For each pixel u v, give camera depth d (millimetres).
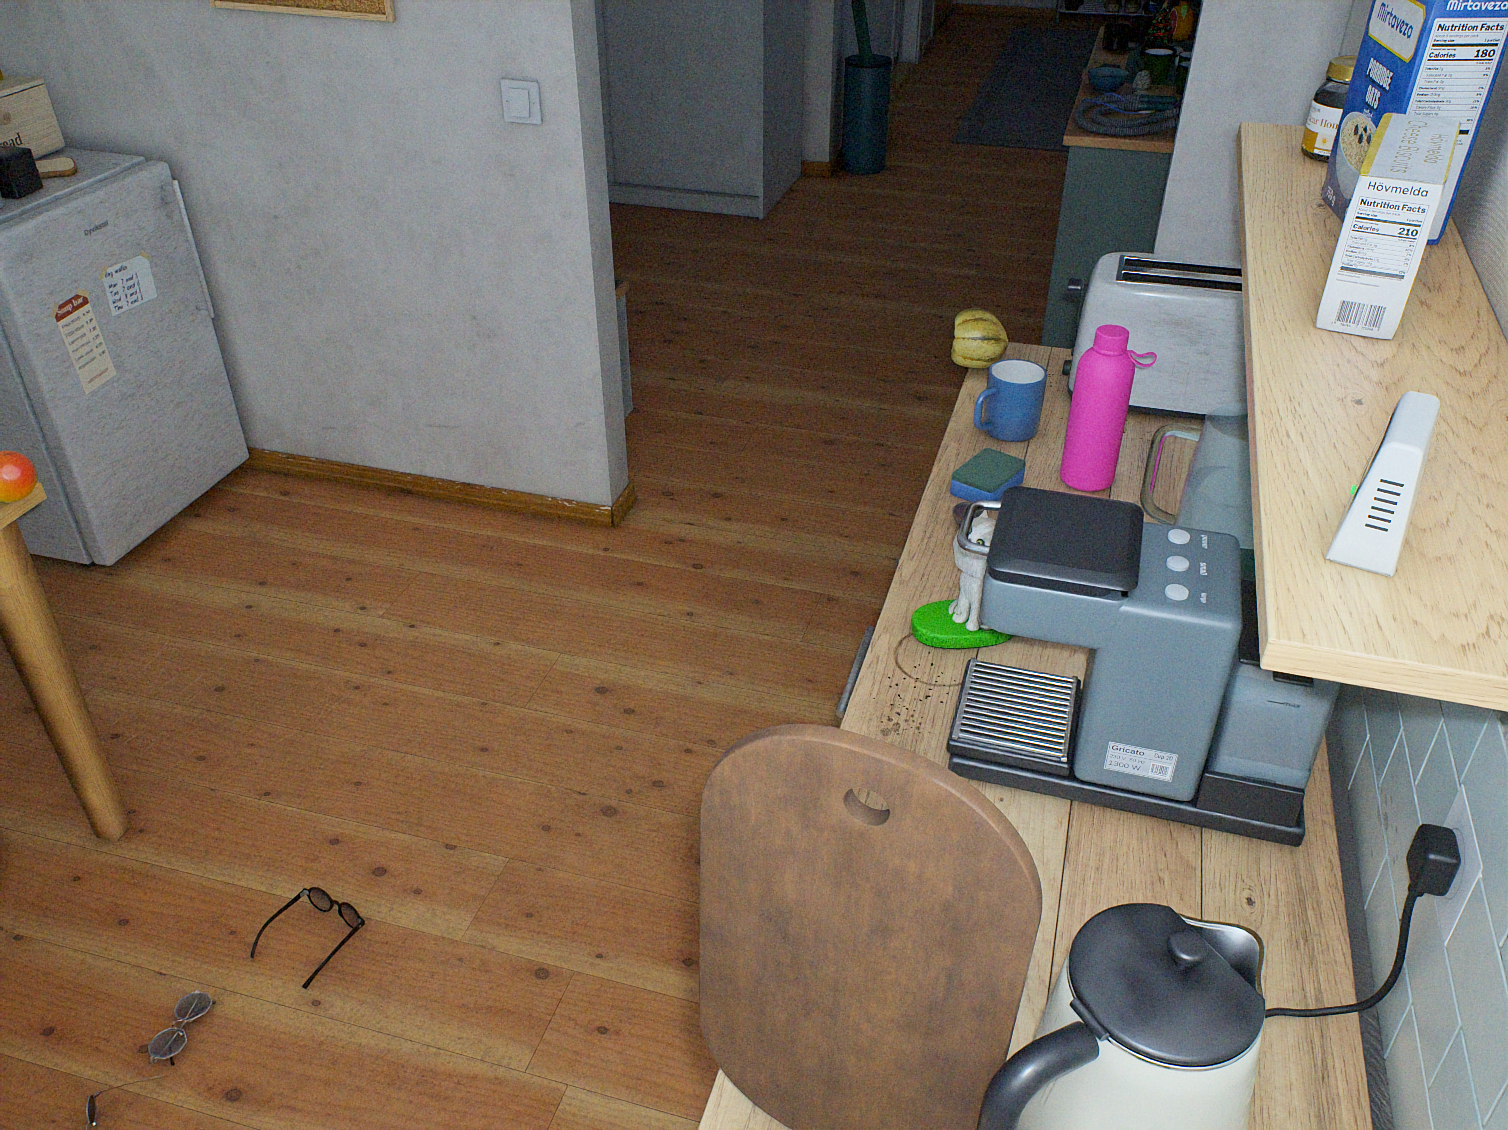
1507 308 1018
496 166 2760
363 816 2393
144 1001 2063
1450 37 1069
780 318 4294
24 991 2082
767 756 729
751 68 4817
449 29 2620
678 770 2490
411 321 3057
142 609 2936
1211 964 794
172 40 2826
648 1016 2029
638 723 2604
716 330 4215
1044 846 1166
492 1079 1941
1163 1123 770
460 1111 1898
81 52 2913
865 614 2910
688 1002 2051
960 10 8262
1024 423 1773
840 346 4108
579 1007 2044
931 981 774
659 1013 2034
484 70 2646
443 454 3261
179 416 3143
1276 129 1479
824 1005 834
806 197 5319
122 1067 1966
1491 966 802
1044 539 1111
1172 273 1809
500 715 2626
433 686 2704
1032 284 4529
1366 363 970
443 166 2799
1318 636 692
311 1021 2028
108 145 3033
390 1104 1909
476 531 3204
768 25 4740
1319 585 731
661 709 2639
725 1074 932
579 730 2587
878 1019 817
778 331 4207
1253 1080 791
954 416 1859
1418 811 996
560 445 3133
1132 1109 772
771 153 5062
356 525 3229
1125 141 3463
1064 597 1078
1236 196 2351
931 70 7064
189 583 3021
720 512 3276
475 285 2946
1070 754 1202
